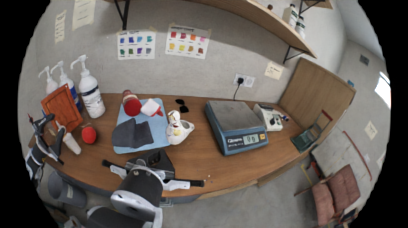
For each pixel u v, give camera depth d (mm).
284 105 845
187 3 354
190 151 360
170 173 143
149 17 356
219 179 293
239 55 583
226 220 677
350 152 537
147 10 329
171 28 421
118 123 363
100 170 199
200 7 378
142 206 66
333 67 822
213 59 573
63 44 189
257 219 666
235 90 741
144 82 563
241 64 623
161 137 374
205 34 474
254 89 772
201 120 507
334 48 599
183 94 675
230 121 433
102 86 488
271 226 559
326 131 430
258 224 612
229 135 390
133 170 107
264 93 822
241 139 395
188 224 607
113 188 179
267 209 757
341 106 321
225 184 281
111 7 243
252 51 577
